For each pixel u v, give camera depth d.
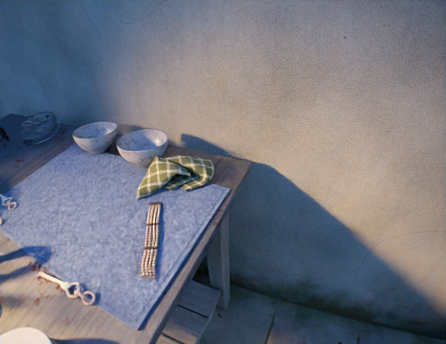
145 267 0.408
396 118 0.487
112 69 0.694
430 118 0.455
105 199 0.546
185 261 0.430
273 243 0.884
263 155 0.681
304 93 0.540
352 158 0.585
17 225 0.477
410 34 0.386
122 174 0.617
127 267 0.413
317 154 0.617
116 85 0.725
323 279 0.908
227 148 0.713
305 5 0.431
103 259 0.423
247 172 0.637
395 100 0.467
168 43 0.585
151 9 0.544
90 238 0.459
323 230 0.759
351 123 0.537
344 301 0.950
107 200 0.544
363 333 0.956
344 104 0.518
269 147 0.659
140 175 0.613
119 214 0.511
